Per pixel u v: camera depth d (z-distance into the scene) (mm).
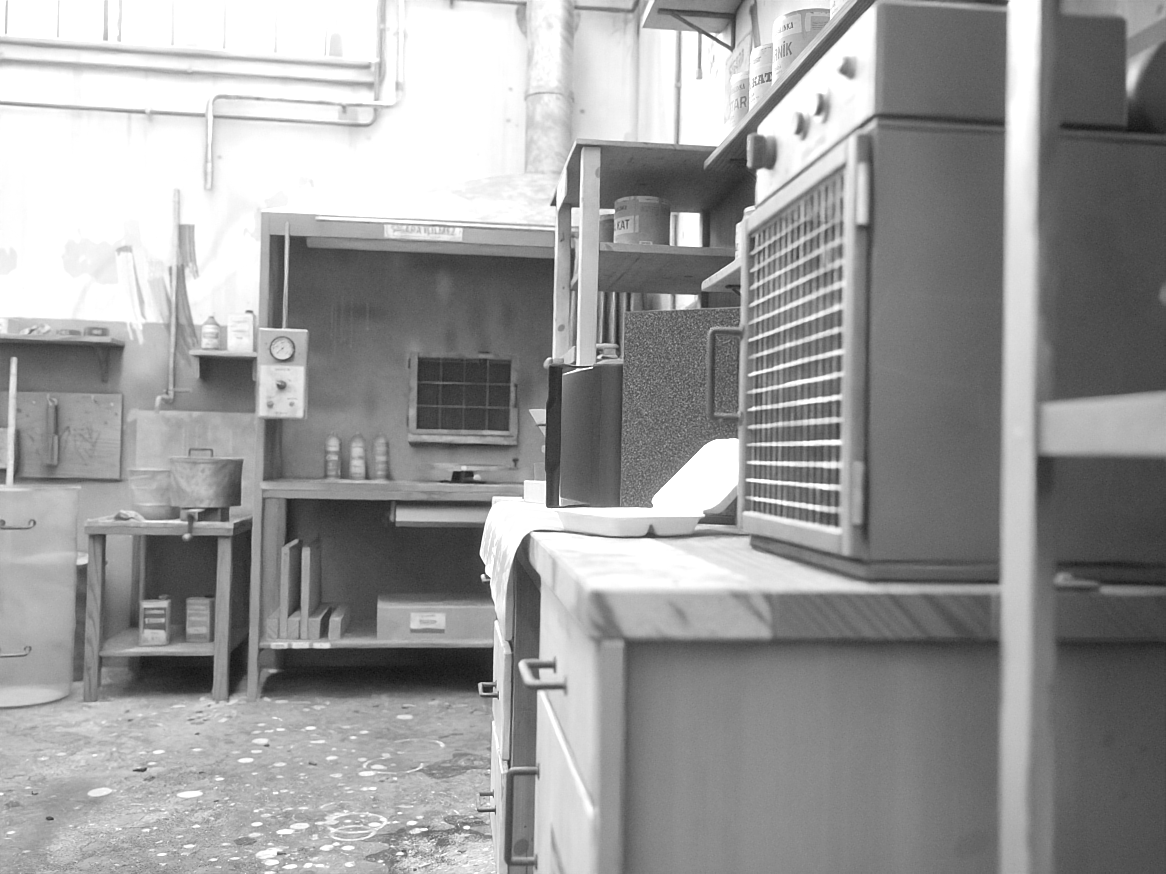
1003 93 943
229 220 4897
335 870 2526
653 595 864
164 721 3864
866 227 928
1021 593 696
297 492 4226
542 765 1309
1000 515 935
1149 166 959
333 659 4914
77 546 4790
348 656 4922
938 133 935
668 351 1704
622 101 5127
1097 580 945
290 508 4904
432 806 2993
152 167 4861
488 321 4859
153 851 2624
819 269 1290
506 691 2177
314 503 4917
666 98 4447
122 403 4813
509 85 5063
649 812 880
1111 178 954
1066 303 947
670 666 885
